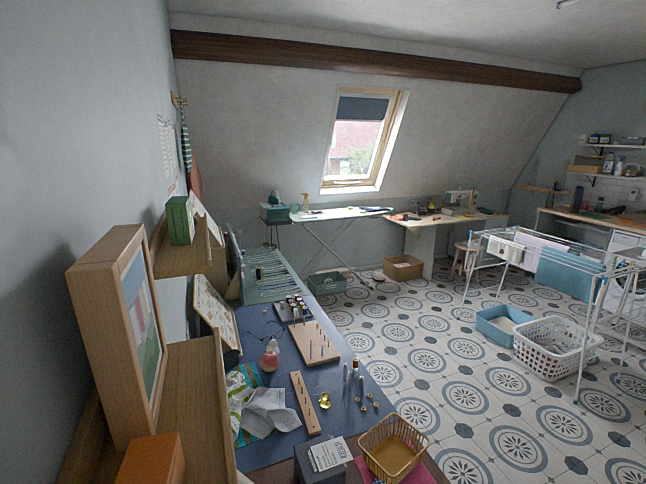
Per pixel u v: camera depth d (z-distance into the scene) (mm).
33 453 184
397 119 3273
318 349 1364
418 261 3972
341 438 886
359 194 3733
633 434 1771
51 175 252
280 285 2001
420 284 3728
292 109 2781
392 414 959
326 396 1125
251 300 1813
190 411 302
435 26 2346
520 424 1865
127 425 253
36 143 233
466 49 2923
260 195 3286
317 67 2558
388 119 3336
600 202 3364
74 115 313
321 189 3606
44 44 259
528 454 1678
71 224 281
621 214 3208
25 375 188
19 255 197
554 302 3295
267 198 3341
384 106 3228
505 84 3265
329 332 1513
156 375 324
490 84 3223
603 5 1878
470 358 2454
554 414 1928
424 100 3154
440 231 4303
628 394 2064
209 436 276
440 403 2030
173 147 1483
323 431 992
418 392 2123
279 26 2318
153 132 870
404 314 3086
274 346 1328
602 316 3018
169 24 2096
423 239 3832
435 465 882
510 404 2012
